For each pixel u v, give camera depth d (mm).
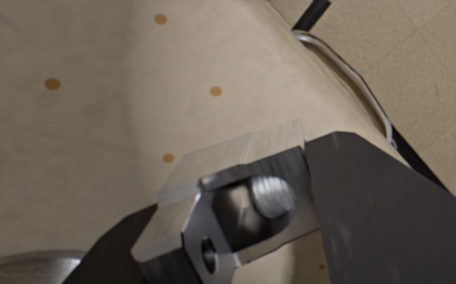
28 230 113
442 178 1213
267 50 127
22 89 106
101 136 115
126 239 95
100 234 119
